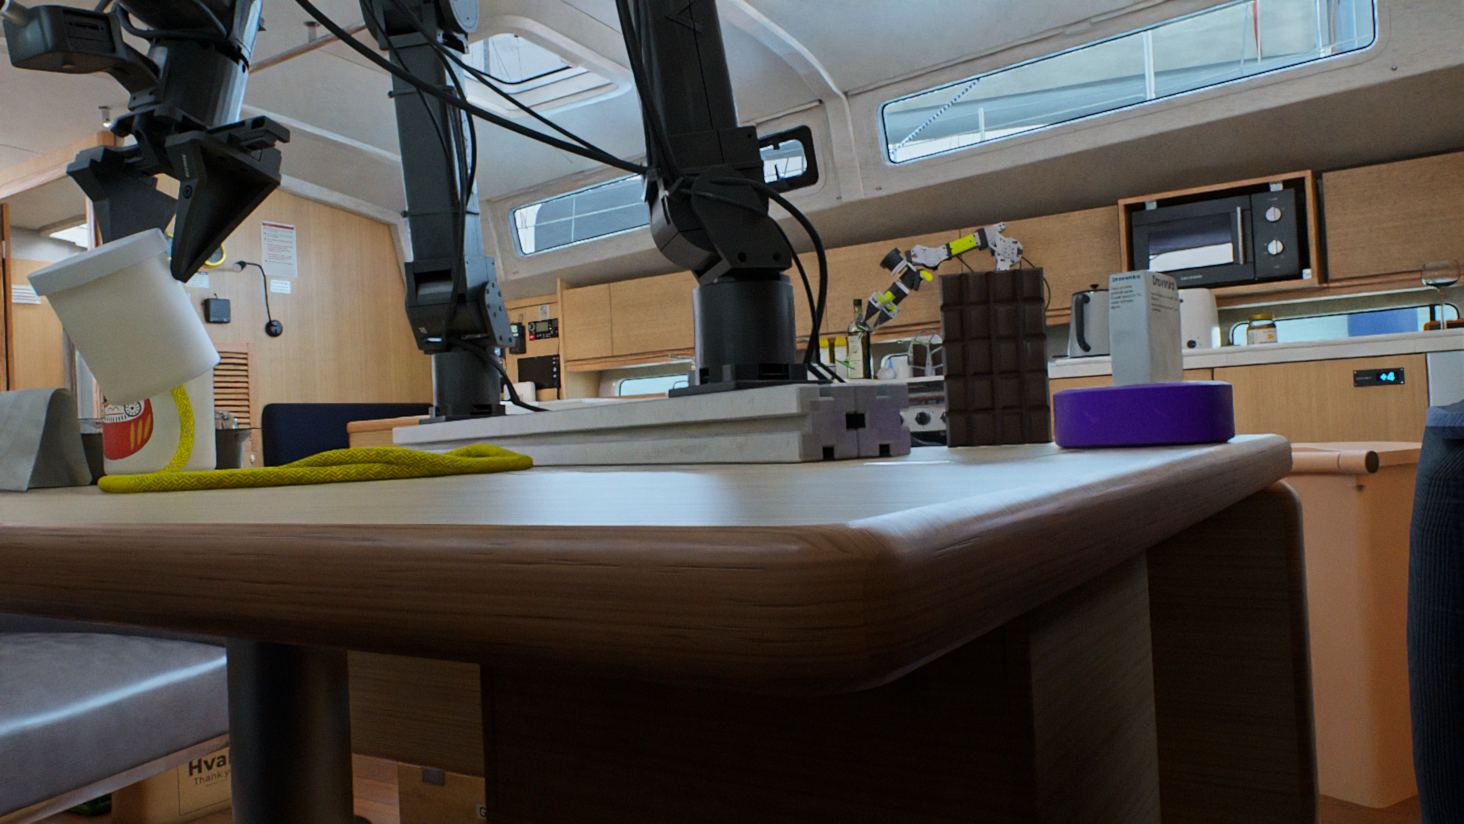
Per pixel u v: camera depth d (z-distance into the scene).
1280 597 0.690
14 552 0.304
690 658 0.176
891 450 0.579
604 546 0.188
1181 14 2.907
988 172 3.342
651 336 4.348
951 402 0.736
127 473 0.775
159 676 1.682
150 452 0.775
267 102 3.671
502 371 0.983
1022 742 0.440
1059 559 0.244
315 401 4.603
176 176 0.664
